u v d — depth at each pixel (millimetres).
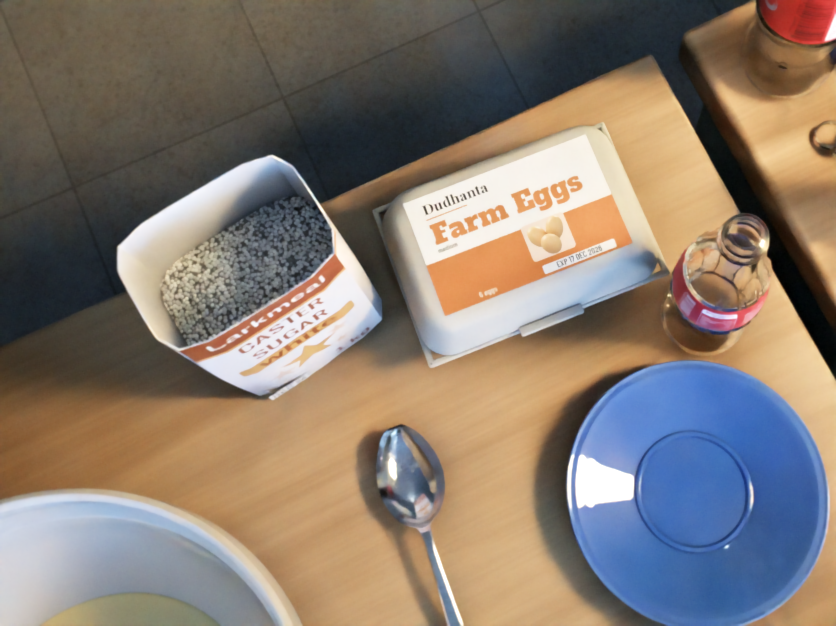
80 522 604
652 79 760
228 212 621
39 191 1718
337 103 1741
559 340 712
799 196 722
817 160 729
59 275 1680
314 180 1707
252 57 1768
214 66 1766
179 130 1738
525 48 1756
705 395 685
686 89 1727
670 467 682
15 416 712
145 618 650
